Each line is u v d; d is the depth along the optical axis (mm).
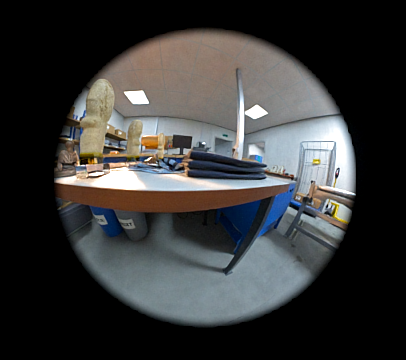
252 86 905
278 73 416
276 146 2157
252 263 416
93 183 53
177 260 454
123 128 1980
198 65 632
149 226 757
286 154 1838
